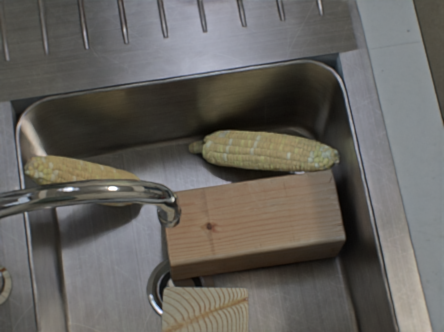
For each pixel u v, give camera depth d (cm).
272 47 130.1
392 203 124.2
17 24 130.6
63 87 128.1
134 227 139.5
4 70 128.6
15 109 130.0
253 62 129.4
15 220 122.9
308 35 130.7
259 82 132.5
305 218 131.0
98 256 138.3
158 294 136.8
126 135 139.8
